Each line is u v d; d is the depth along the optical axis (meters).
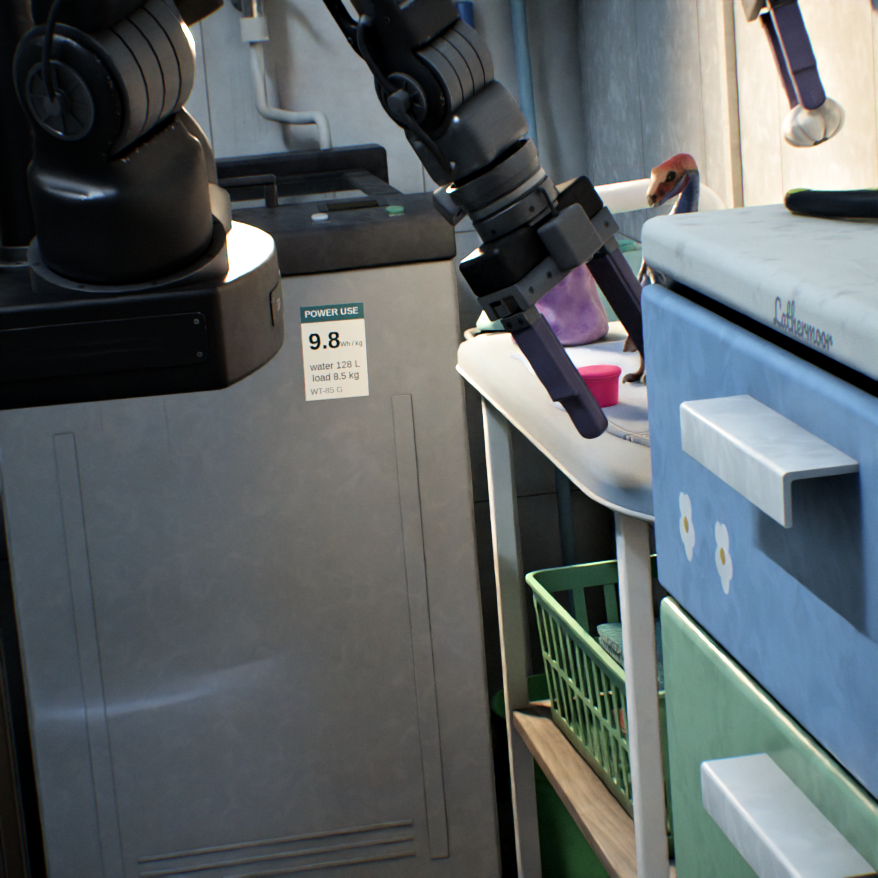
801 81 2.158
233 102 3.363
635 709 1.822
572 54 3.437
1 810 2.088
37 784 2.849
